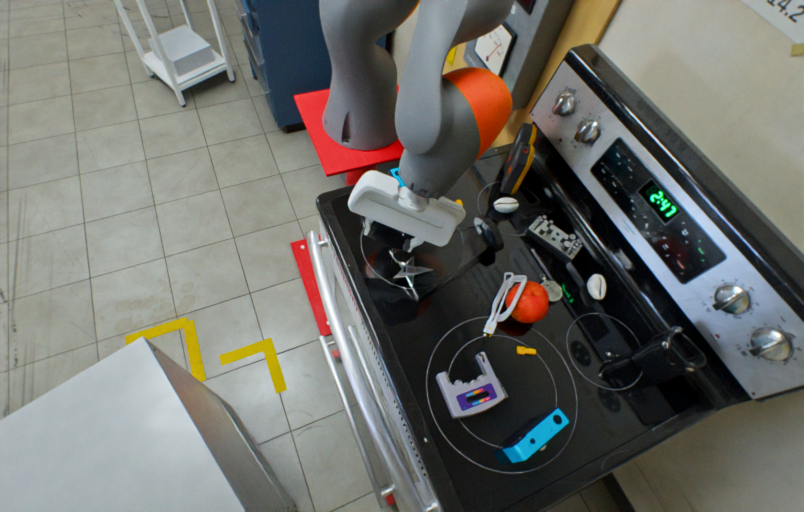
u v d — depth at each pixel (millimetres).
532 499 696
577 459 735
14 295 1839
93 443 844
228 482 836
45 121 2342
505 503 691
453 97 576
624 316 886
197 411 996
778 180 826
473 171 1048
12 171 2157
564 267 933
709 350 804
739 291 695
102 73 2573
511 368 806
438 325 836
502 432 746
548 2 1077
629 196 842
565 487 710
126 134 2352
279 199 2232
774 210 848
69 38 2702
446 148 601
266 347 1835
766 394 701
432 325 834
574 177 996
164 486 819
